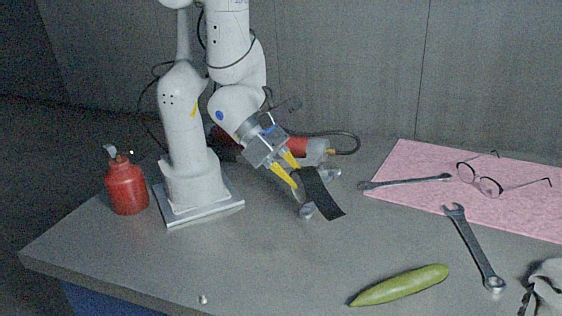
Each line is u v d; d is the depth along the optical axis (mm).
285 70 2851
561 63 2218
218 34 715
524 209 840
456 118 2574
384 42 2509
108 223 880
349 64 2659
